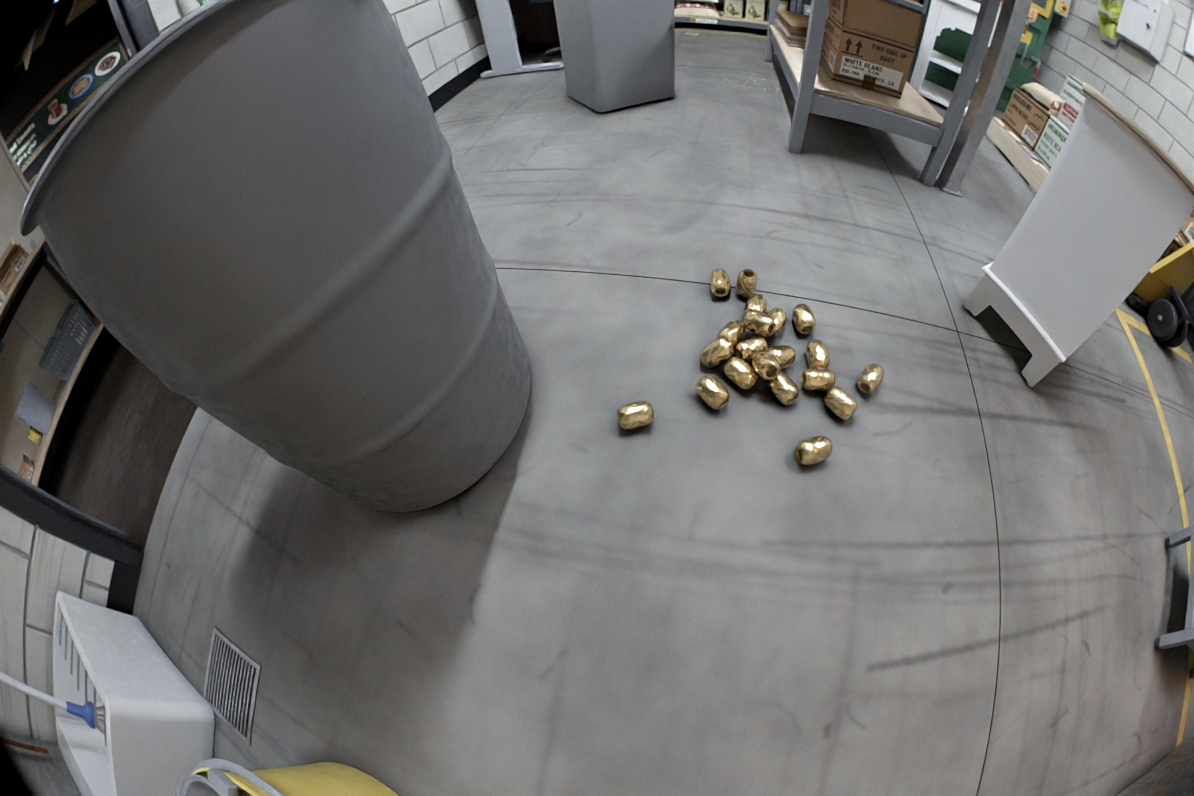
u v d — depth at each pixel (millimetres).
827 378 709
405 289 365
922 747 426
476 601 603
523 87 1678
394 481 532
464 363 496
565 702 525
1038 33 1098
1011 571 539
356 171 258
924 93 1601
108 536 518
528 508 675
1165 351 737
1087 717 342
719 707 509
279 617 580
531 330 856
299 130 196
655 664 548
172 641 521
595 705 522
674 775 462
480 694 532
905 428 696
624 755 482
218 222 181
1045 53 1283
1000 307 724
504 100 1597
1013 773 347
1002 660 466
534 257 970
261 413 325
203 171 151
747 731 487
